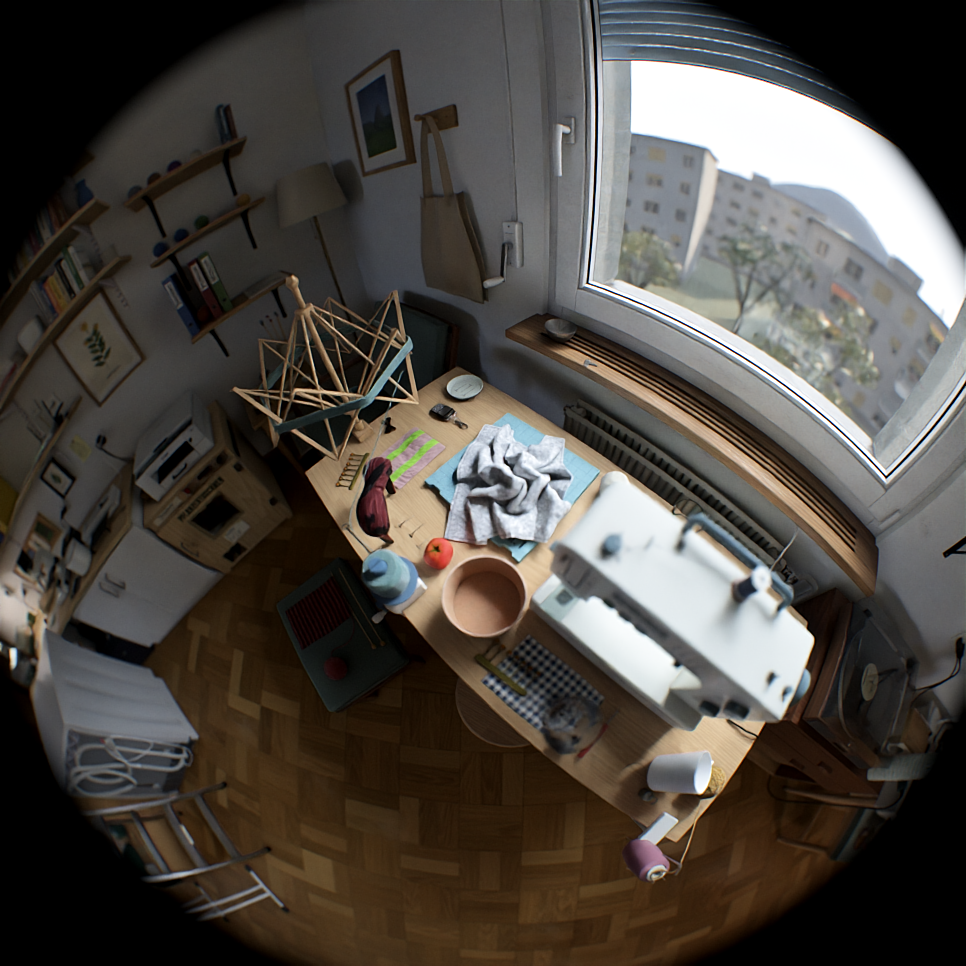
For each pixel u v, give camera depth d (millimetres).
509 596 598
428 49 282
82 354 520
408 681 1129
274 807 708
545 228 666
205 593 1345
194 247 756
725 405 647
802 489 496
